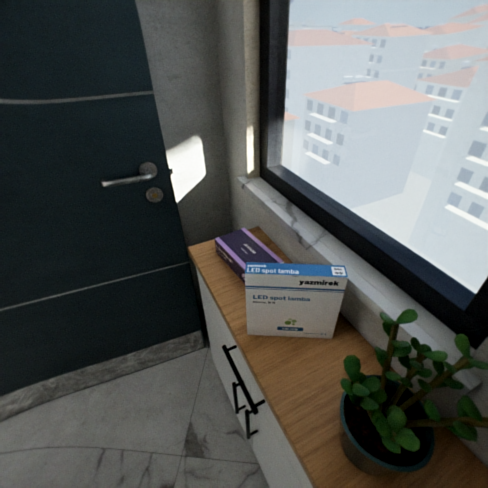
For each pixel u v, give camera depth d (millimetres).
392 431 339
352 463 490
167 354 1453
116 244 1001
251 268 577
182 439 1212
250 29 769
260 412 758
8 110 693
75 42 667
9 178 768
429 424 388
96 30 669
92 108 750
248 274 567
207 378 1423
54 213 864
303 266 582
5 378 1152
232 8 783
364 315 668
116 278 1080
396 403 449
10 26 634
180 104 979
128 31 689
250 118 910
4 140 721
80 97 726
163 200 973
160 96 938
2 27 633
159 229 1030
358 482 470
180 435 1224
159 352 1420
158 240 1054
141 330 1287
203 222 1285
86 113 751
